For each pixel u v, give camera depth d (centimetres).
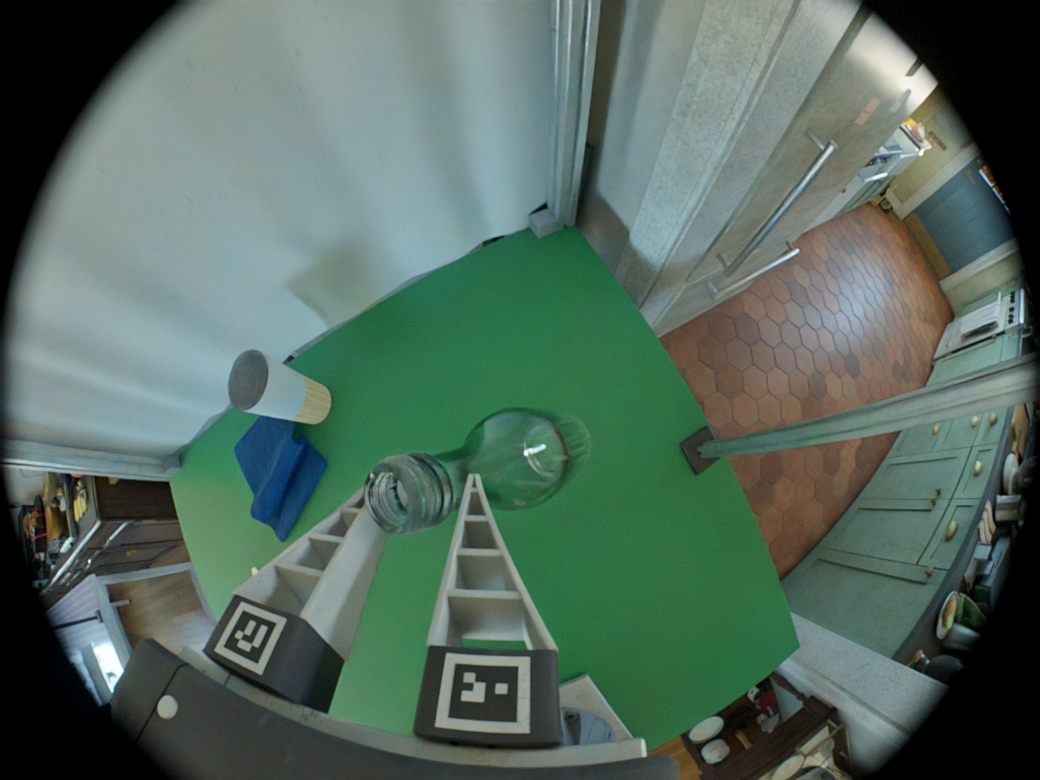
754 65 17.3
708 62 21.4
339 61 19.1
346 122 26.6
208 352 41.7
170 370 38.7
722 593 45.8
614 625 46.1
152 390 37.2
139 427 40.0
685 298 96.7
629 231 63.0
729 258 78.9
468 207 50.7
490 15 20.5
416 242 51.8
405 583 49.1
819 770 28.8
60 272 12.0
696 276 79.9
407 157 35.4
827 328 144.7
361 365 57.3
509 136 39.4
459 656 5.9
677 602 46.2
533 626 6.9
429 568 49.6
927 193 119.0
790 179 45.7
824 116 26.8
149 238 20.5
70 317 16.4
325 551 9.4
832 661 45.1
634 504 50.3
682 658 43.6
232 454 55.0
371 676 45.0
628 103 39.1
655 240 54.7
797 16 9.9
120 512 61.8
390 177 37.2
